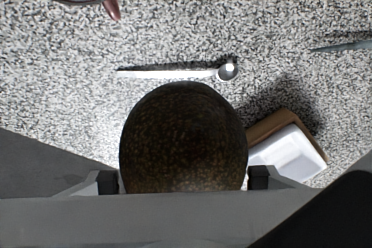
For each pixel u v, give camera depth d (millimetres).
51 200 174
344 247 54
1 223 158
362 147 646
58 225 155
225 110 214
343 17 463
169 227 152
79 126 480
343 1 448
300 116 561
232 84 492
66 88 440
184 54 446
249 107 526
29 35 389
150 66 446
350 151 646
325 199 64
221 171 201
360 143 638
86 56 419
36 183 1829
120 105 473
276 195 173
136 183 207
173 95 207
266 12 434
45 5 373
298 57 488
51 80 428
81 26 395
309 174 579
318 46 483
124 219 158
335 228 58
